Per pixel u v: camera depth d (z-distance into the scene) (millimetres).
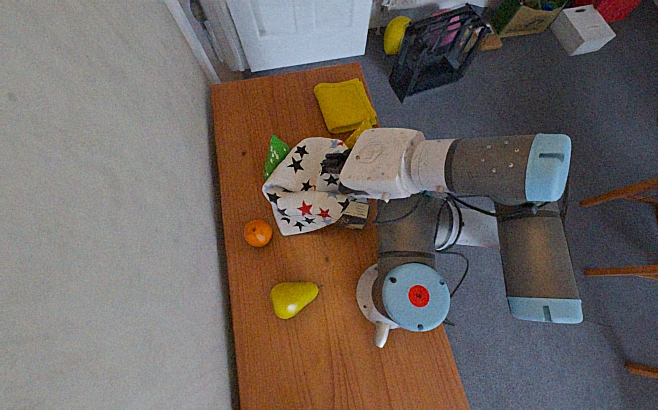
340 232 584
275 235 579
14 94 219
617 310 1341
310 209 504
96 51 328
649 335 1308
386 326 477
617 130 1676
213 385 444
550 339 1294
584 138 1653
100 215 282
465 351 1271
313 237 579
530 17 1726
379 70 1789
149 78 441
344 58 1816
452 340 1284
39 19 257
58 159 247
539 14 1702
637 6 2028
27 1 248
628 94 1766
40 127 236
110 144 319
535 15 1708
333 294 544
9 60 221
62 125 259
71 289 234
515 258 292
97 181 288
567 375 1247
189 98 598
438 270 1386
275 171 518
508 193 254
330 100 652
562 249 276
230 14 1425
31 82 236
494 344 1283
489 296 1351
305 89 701
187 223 469
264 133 658
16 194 206
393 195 346
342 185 403
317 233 582
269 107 682
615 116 1709
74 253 244
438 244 418
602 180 1566
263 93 695
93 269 260
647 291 1373
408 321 340
